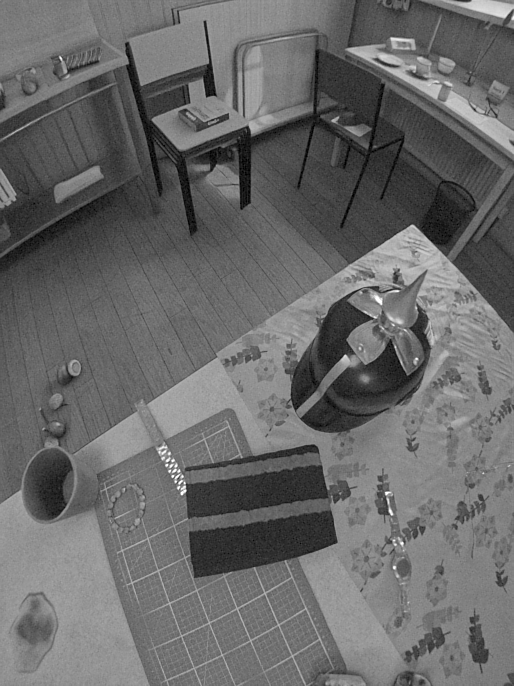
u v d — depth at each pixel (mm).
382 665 350
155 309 1511
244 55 1517
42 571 412
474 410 512
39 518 369
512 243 1600
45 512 395
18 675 343
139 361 1390
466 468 468
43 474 426
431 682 333
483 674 333
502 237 1648
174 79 1334
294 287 1550
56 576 410
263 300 1519
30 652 356
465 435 493
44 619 379
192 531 430
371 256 674
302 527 432
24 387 1341
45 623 376
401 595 390
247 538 425
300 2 1487
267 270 1601
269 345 580
